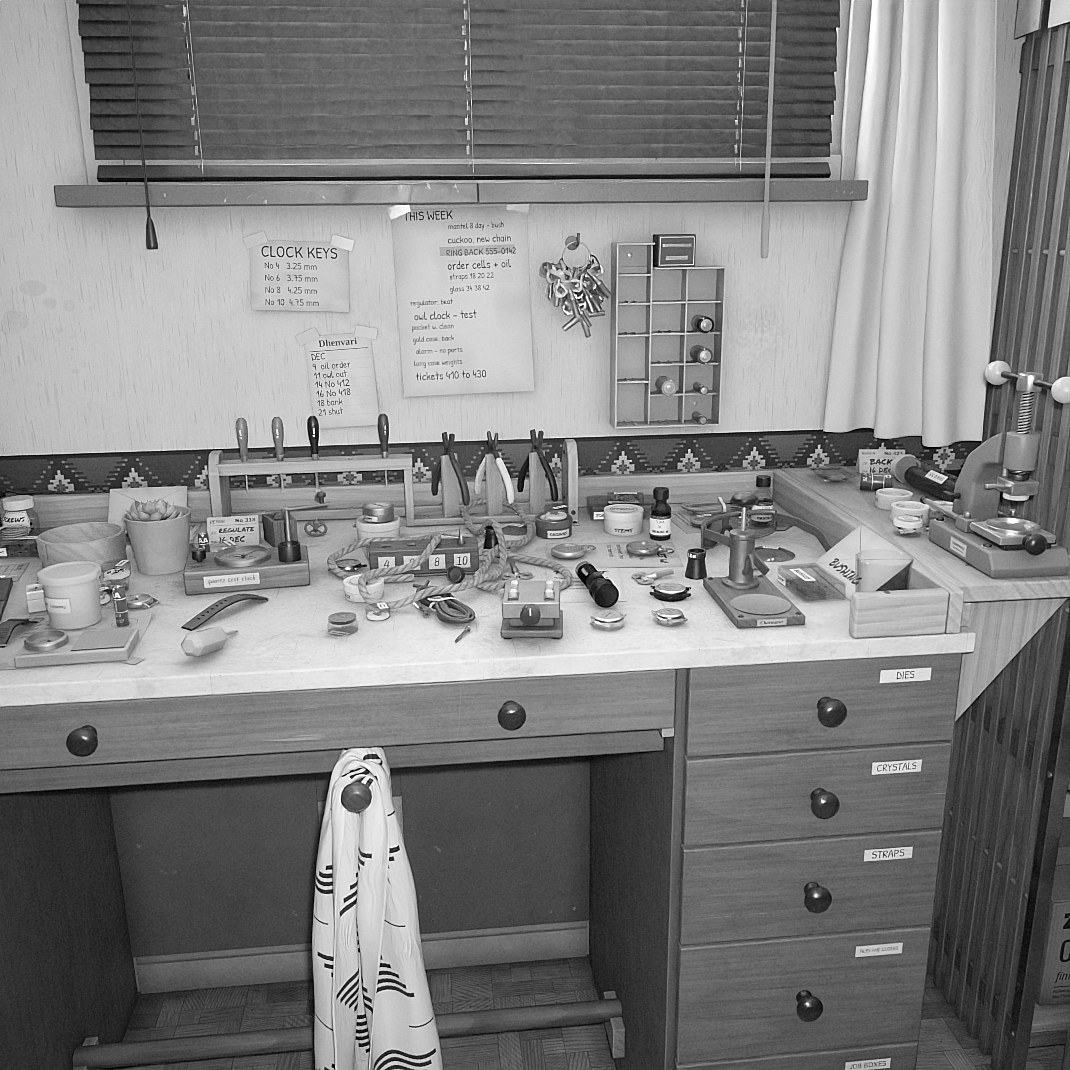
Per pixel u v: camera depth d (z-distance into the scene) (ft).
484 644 3.969
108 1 4.849
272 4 4.929
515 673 3.861
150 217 5.025
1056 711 5.111
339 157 5.149
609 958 5.935
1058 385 3.823
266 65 4.999
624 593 4.495
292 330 5.506
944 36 5.022
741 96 5.284
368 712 3.867
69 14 4.948
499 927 6.612
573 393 5.769
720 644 3.947
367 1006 4.143
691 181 5.289
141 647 3.974
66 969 5.257
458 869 6.461
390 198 5.145
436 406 5.703
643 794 4.762
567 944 6.749
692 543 5.187
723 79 5.254
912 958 4.461
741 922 4.310
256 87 5.031
